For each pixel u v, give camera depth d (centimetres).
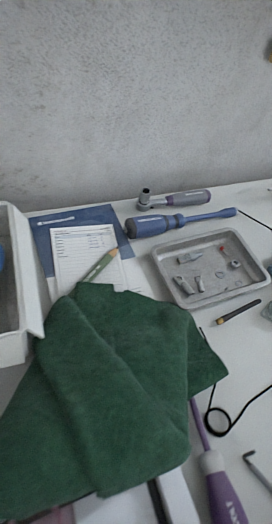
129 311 52.4
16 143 57.1
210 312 56.0
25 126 55.4
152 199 67.2
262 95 65.4
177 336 48.8
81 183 67.9
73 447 37.1
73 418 38.0
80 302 51.1
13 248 49.0
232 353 52.5
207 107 63.5
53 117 55.6
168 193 78.3
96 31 48.1
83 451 36.4
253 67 60.2
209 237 63.0
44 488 34.6
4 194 64.4
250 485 43.1
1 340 41.5
